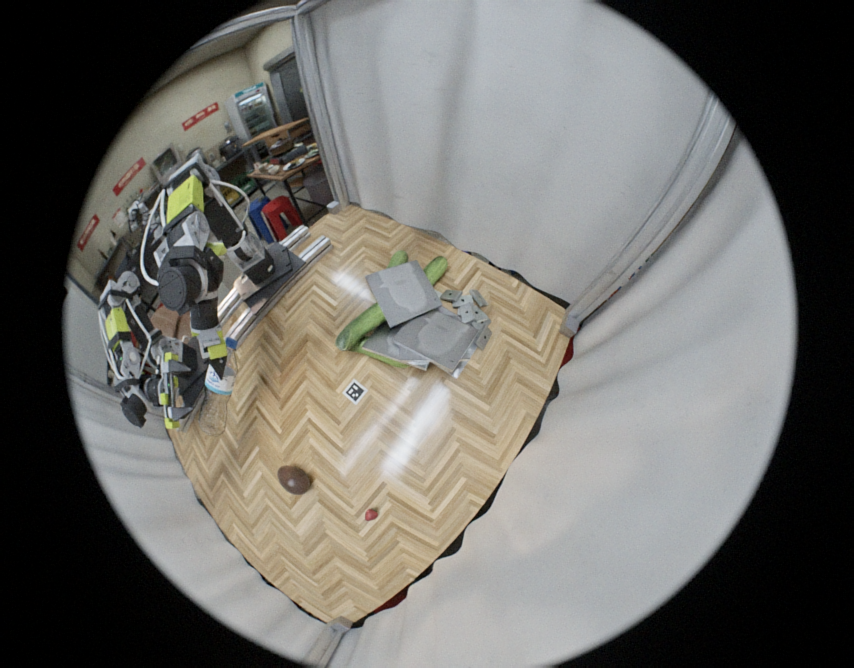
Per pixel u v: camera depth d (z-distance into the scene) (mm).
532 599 75
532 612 57
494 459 372
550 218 389
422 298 486
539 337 490
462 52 172
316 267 586
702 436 62
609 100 129
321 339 485
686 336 134
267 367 449
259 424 385
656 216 189
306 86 285
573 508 147
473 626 76
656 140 125
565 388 409
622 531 73
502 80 197
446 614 110
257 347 471
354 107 366
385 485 349
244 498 291
